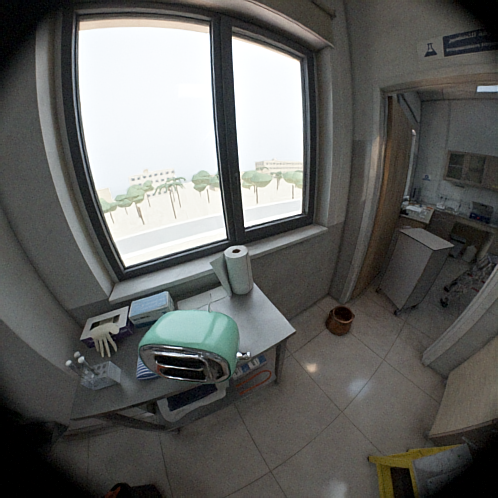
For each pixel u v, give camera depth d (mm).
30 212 262
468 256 1871
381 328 1190
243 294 737
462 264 1726
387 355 936
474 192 1580
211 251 885
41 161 244
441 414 344
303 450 480
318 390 823
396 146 948
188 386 348
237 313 631
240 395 704
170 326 362
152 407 659
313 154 985
